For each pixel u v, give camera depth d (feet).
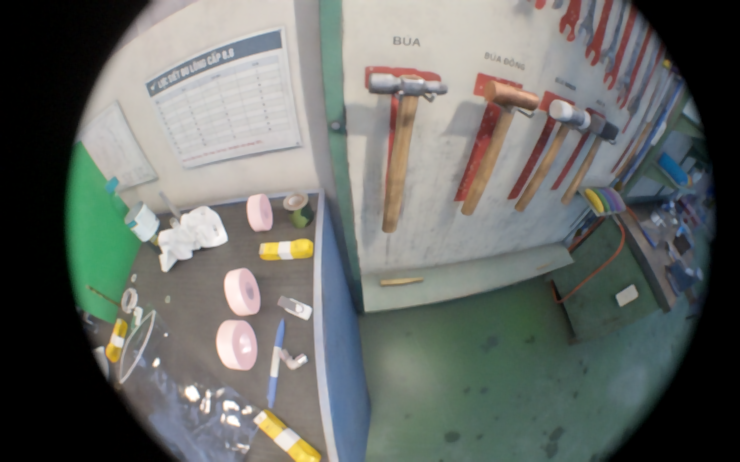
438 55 0.803
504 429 2.313
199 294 0.874
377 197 1.508
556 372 2.949
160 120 0.710
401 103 0.850
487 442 2.176
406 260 2.315
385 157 1.255
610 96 0.904
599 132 0.977
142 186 0.988
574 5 0.457
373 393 2.947
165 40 0.403
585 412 2.075
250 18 0.545
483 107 1.050
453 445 2.218
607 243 2.657
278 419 0.557
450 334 3.750
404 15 0.634
